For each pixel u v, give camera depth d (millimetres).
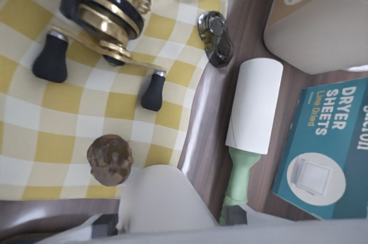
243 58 210
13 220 139
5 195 136
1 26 132
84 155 153
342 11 138
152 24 170
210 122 197
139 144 170
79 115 151
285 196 212
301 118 229
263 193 228
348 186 162
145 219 94
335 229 55
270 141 230
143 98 153
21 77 137
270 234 52
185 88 183
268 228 56
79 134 151
